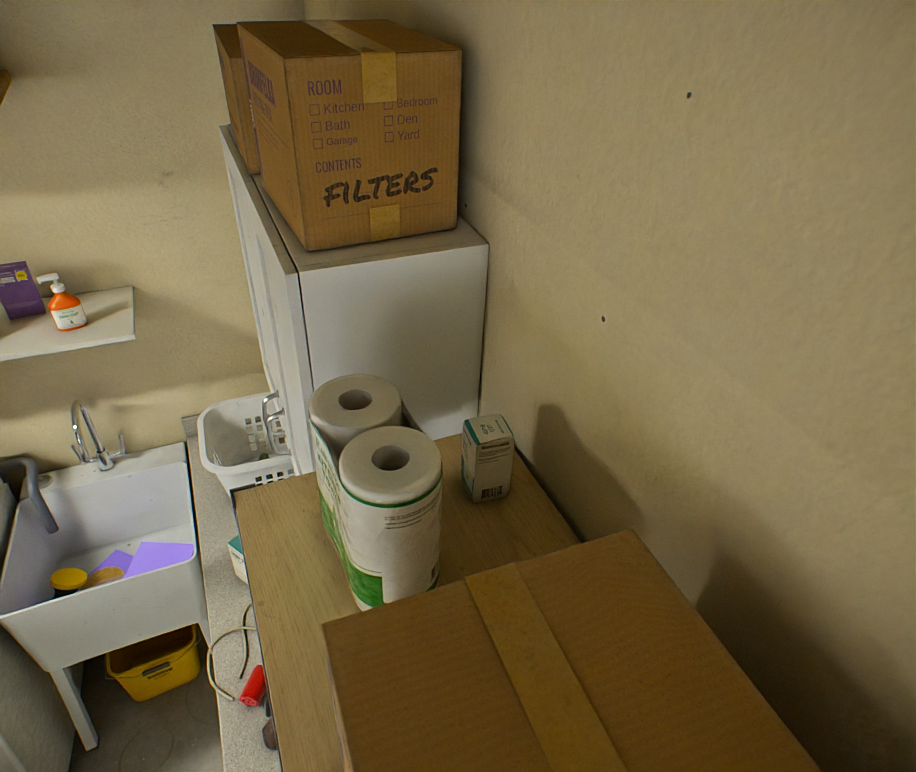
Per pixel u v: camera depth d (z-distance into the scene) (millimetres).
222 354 2320
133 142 1838
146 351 2202
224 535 2066
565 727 454
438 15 1000
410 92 878
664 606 537
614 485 801
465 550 873
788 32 464
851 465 484
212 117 1879
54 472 2302
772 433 548
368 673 482
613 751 442
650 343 675
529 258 885
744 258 537
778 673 604
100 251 1966
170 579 2022
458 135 945
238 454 2316
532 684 478
